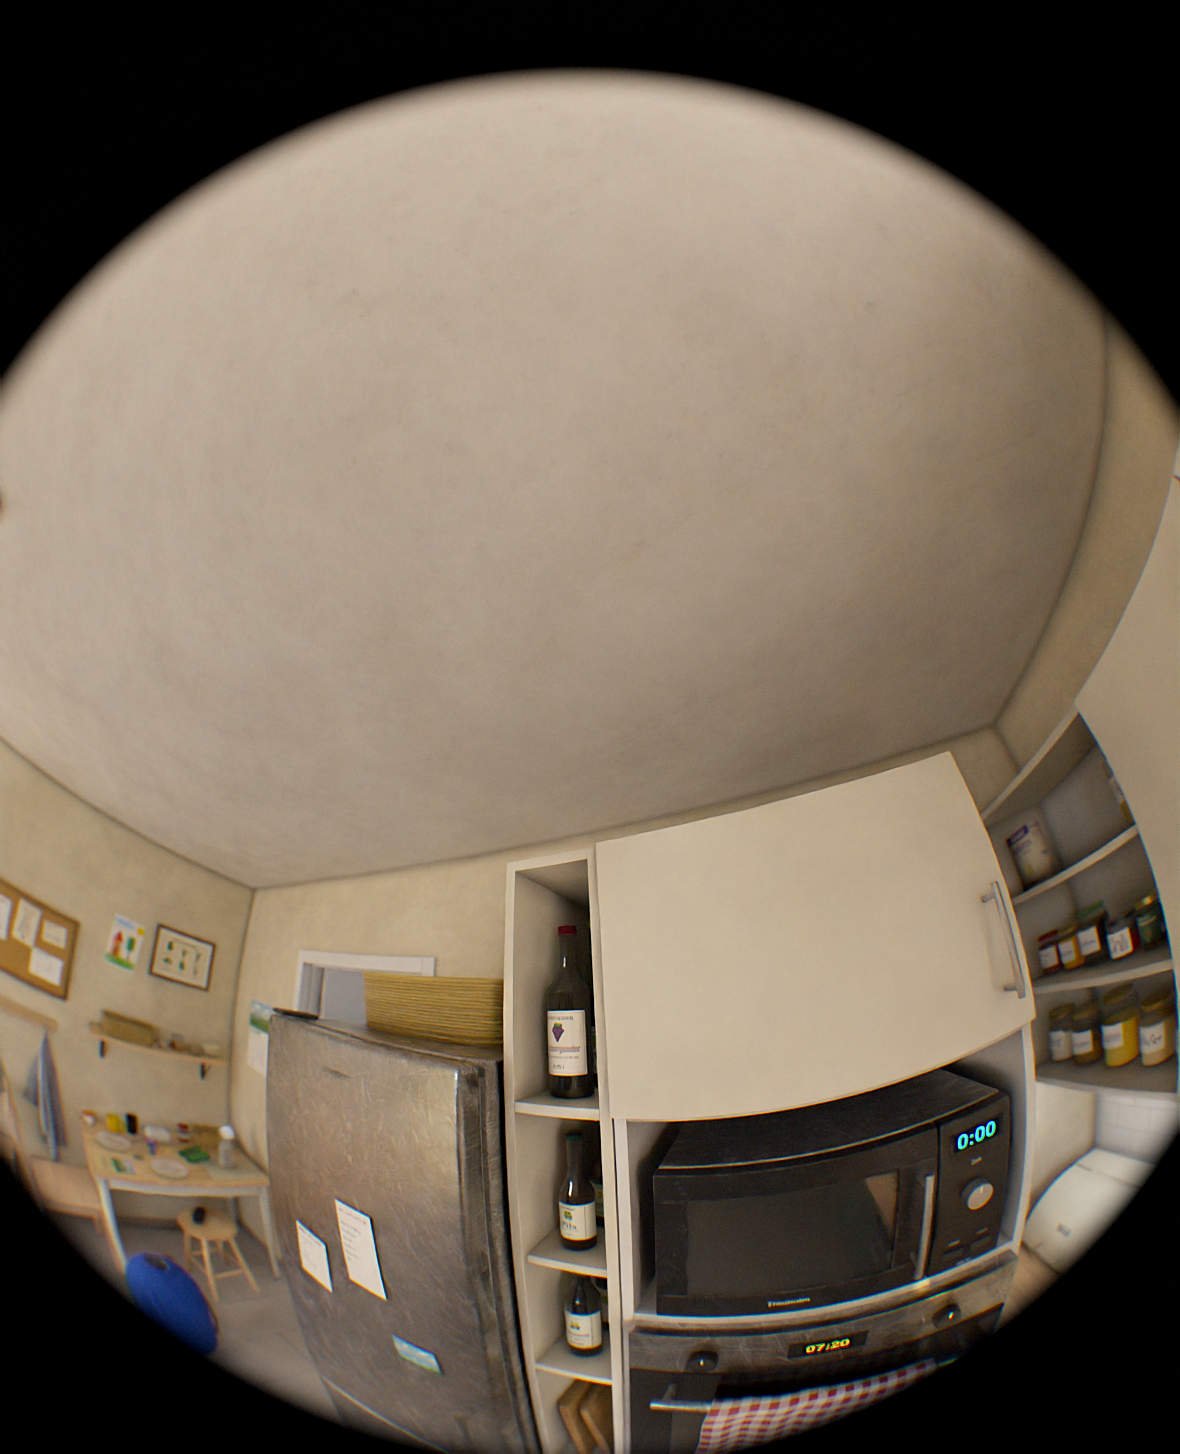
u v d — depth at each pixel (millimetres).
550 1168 468
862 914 413
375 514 438
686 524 484
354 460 367
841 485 404
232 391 226
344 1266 249
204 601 480
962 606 541
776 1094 344
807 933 434
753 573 547
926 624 594
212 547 405
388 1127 410
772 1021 396
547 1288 290
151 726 720
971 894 348
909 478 366
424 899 1473
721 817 566
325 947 1565
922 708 817
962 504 371
